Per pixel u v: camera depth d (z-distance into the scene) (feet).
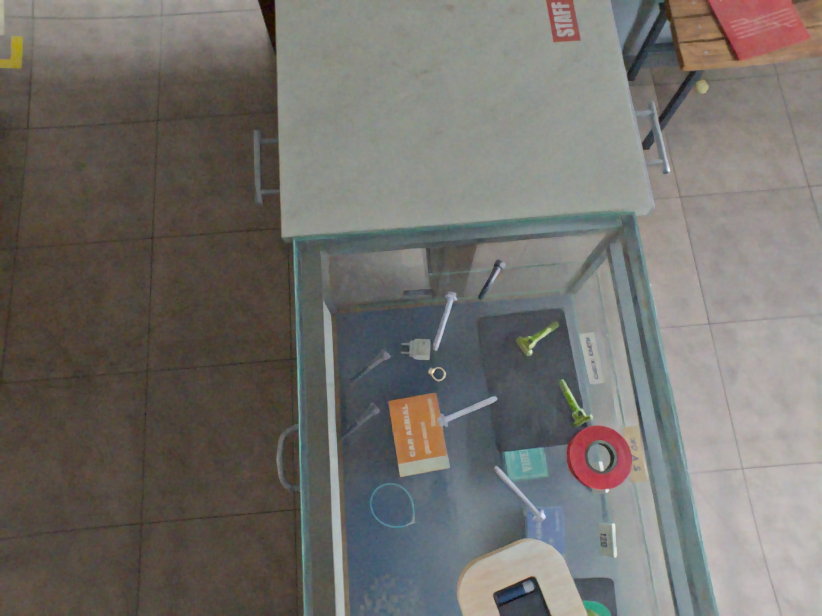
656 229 6.473
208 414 5.891
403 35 3.411
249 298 6.228
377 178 3.156
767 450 5.818
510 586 2.497
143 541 5.560
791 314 6.207
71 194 6.556
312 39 3.400
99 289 6.247
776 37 5.365
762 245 6.423
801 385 5.999
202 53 7.079
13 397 5.928
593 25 3.437
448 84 3.321
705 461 5.785
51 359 6.035
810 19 5.435
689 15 5.477
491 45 3.395
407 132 3.235
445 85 3.319
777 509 5.667
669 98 6.936
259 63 7.043
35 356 6.043
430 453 3.780
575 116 3.267
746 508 5.665
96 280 6.275
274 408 5.910
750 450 5.817
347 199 3.121
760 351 6.096
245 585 5.456
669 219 6.507
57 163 6.662
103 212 6.496
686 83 5.652
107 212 6.496
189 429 5.849
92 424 5.857
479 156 3.196
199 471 5.737
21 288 6.246
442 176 3.161
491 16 3.451
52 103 6.875
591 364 2.877
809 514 5.658
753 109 6.898
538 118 3.262
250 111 6.859
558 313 3.522
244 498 5.668
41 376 5.986
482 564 2.498
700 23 5.439
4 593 5.445
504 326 3.498
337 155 3.193
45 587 5.450
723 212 6.531
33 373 5.994
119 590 5.438
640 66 6.763
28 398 5.926
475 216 3.097
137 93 6.920
